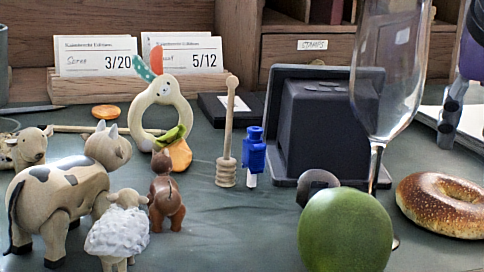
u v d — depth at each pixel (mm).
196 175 710
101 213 549
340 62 1073
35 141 563
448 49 1140
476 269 559
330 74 731
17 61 1079
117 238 479
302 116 673
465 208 610
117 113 866
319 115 674
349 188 510
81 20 1096
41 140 566
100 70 935
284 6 1119
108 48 940
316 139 681
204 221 610
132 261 523
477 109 961
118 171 707
